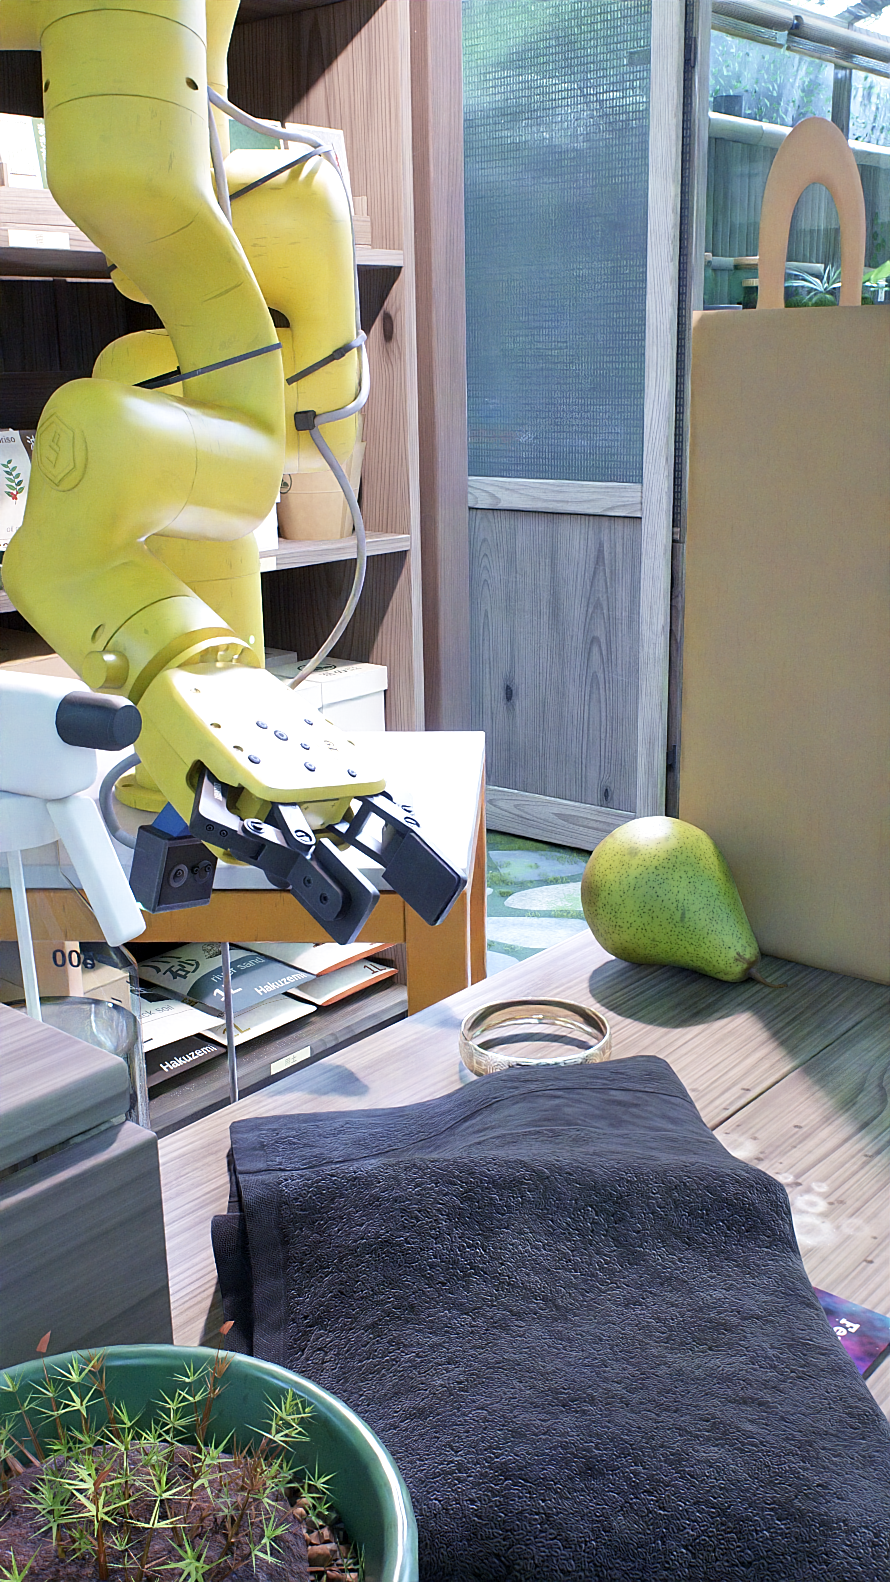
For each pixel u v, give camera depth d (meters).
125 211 0.769
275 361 0.823
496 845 3.624
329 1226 0.469
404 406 2.073
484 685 3.608
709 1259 0.474
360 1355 0.428
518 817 3.625
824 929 0.751
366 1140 0.581
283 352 0.965
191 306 0.826
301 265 0.941
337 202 0.941
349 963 2.229
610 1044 0.653
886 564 0.690
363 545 1.060
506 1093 0.584
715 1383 0.417
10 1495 0.208
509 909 3.204
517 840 3.639
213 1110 2.064
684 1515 0.365
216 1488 0.208
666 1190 0.490
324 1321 0.444
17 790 0.437
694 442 0.736
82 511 0.752
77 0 0.742
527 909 3.203
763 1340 0.438
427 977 0.921
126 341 0.963
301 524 2.063
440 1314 0.435
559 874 3.413
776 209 0.772
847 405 0.684
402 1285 0.445
